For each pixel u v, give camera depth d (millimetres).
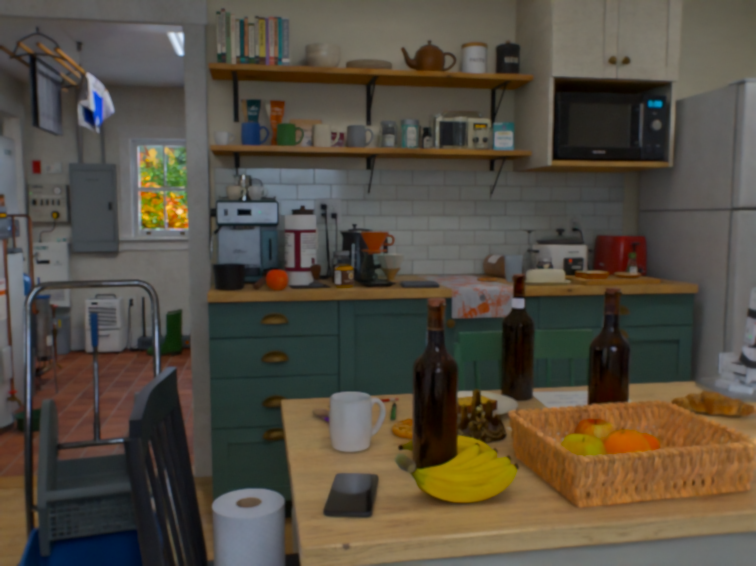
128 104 6012
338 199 3131
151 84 5937
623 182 3368
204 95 2982
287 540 2526
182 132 6089
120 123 6016
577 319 2763
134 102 6019
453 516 1001
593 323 2777
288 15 3028
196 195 3017
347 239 2979
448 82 3052
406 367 2668
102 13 2875
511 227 3291
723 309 2759
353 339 2613
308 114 3084
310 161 3106
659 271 3191
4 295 3815
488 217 3267
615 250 3048
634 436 1132
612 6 2840
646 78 2897
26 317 1773
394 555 928
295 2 3027
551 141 2872
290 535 2566
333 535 941
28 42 4507
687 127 2967
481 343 1827
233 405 2559
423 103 3169
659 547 1043
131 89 6004
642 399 1643
